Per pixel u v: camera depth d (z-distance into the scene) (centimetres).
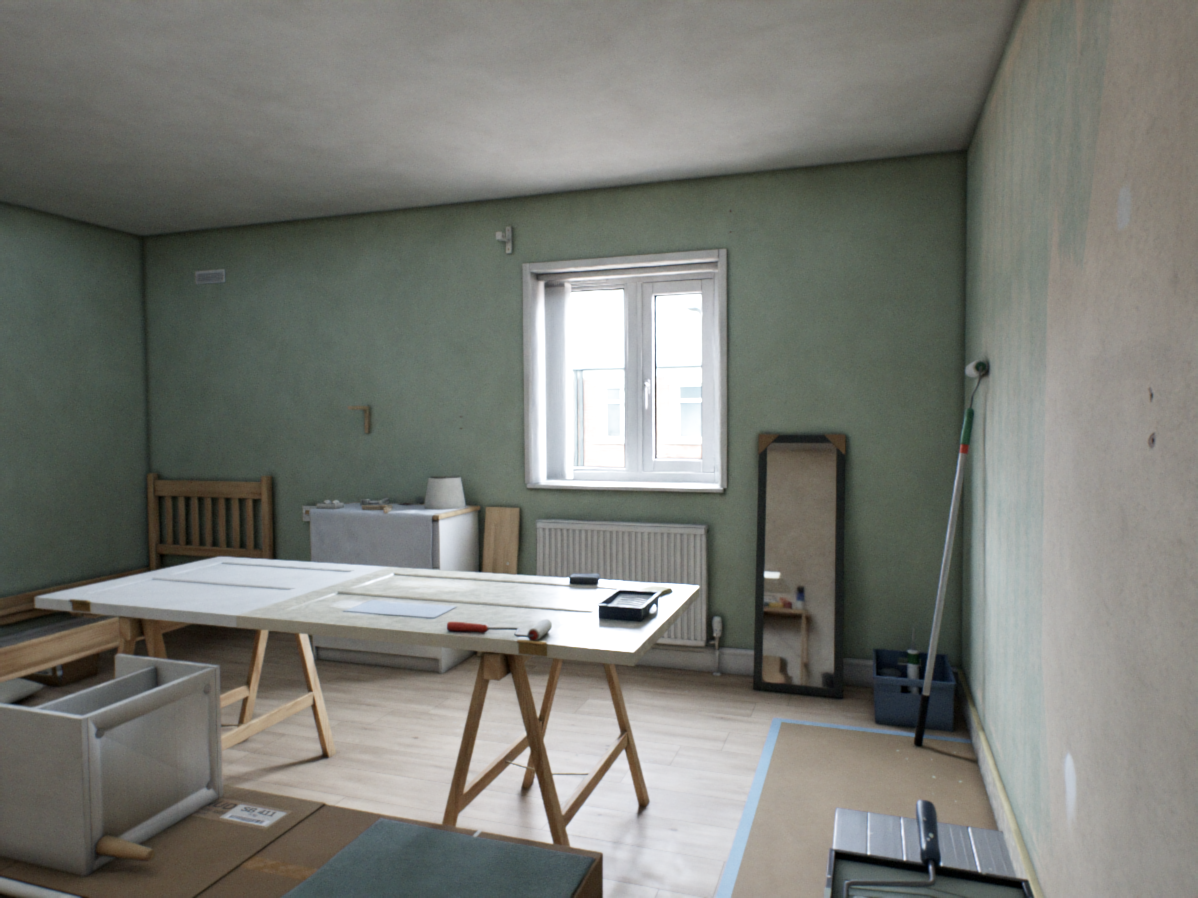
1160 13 116.6
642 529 398.5
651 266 409.4
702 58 260.9
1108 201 141.6
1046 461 190.1
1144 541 122.0
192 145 340.0
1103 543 143.4
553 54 257.2
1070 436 167.5
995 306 269.6
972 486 327.0
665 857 230.7
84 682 388.8
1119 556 134.1
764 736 317.3
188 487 496.1
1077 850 159.8
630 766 261.5
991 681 273.1
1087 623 153.5
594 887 182.1
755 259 384.5
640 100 295.1
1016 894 121.0
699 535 389.5
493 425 432.9
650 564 398.7
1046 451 190.2
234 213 452.5
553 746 309.1
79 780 177.9
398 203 434.0
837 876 126.7
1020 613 221.6
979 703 302.4
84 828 178.1
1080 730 158.1
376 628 212.0
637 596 235.4
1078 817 159.2
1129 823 128.2
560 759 297.3
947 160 355.7
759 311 384.9
